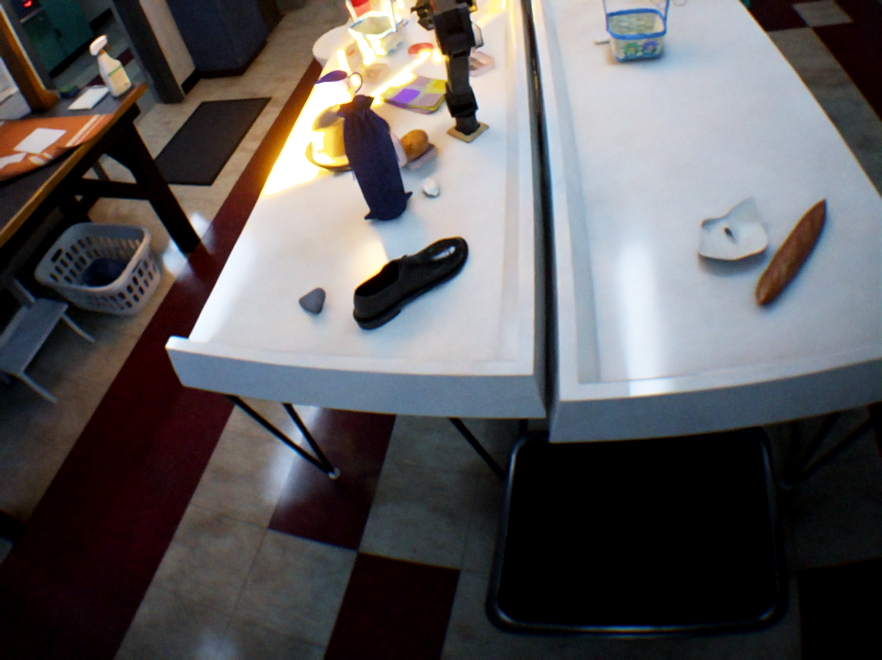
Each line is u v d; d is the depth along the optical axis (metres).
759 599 0.482
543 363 0.900
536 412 0.839
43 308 2.160
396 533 1.273
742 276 0.876
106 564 1.296
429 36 2.141
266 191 1.582
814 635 0.615
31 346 1.963
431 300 1.094
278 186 1.588
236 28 4.207
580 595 0.963
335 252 1.297
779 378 0.624
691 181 1.130
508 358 0.875
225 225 2.773
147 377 2.008
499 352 0.931
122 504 1.501
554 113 1.389
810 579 0.740
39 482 1.605
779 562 0.477
